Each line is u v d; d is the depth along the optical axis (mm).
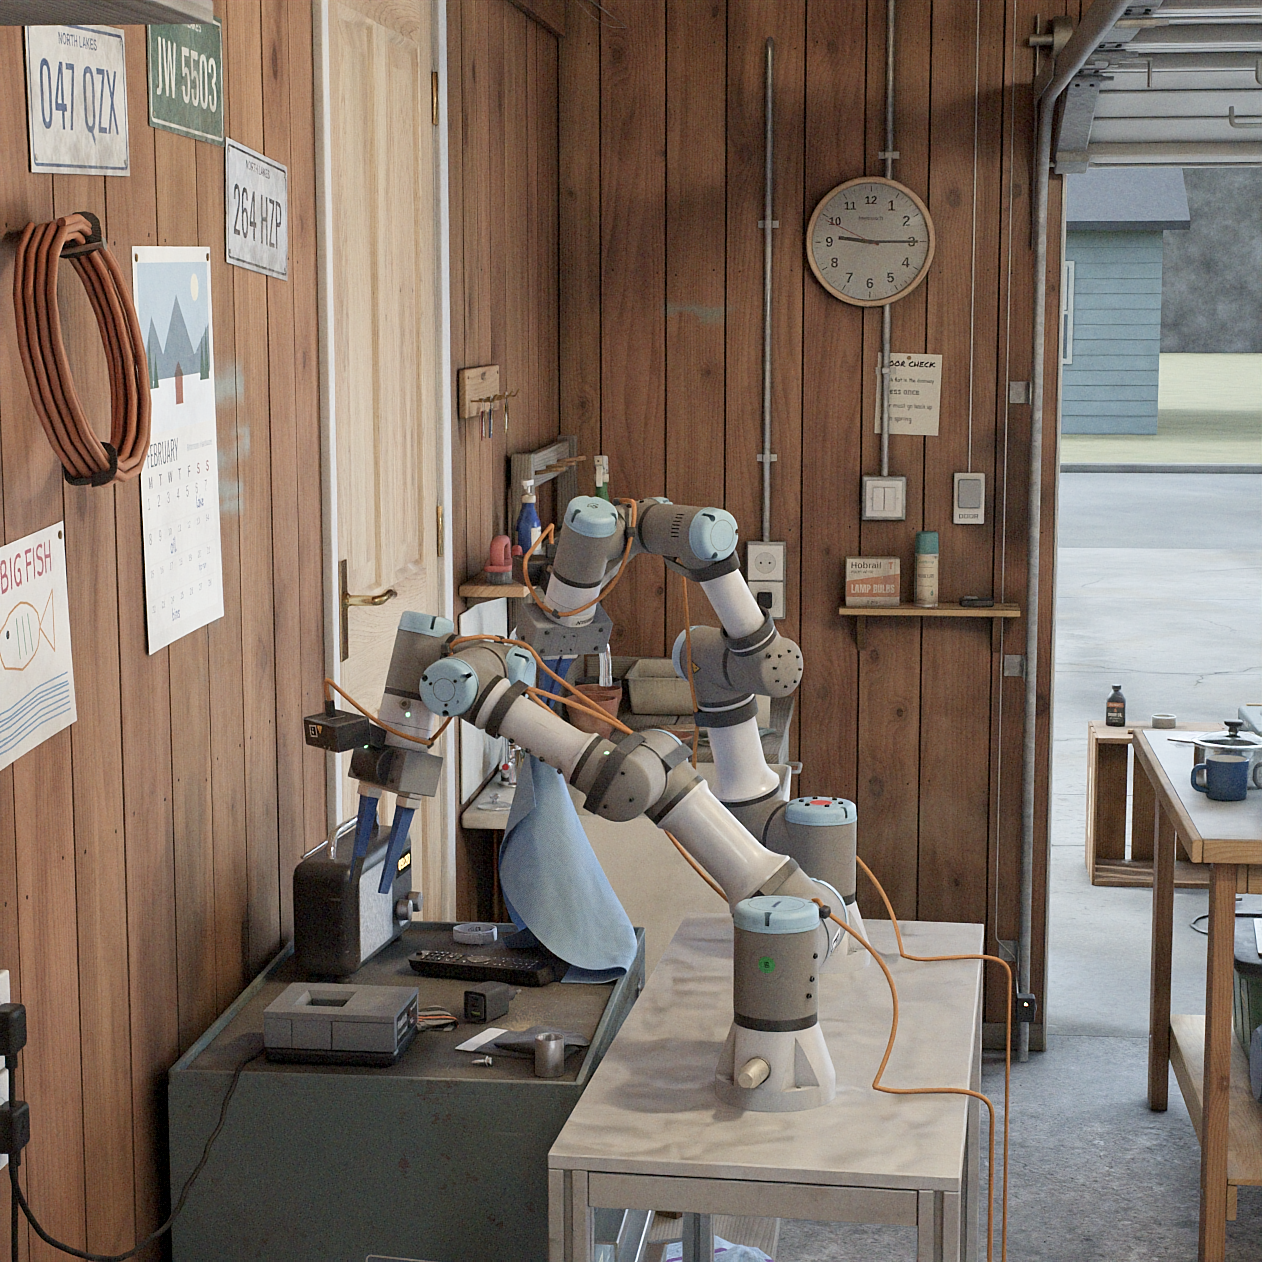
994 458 5861
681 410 5923
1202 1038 5476
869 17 5753
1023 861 5888
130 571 2647
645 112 5836
